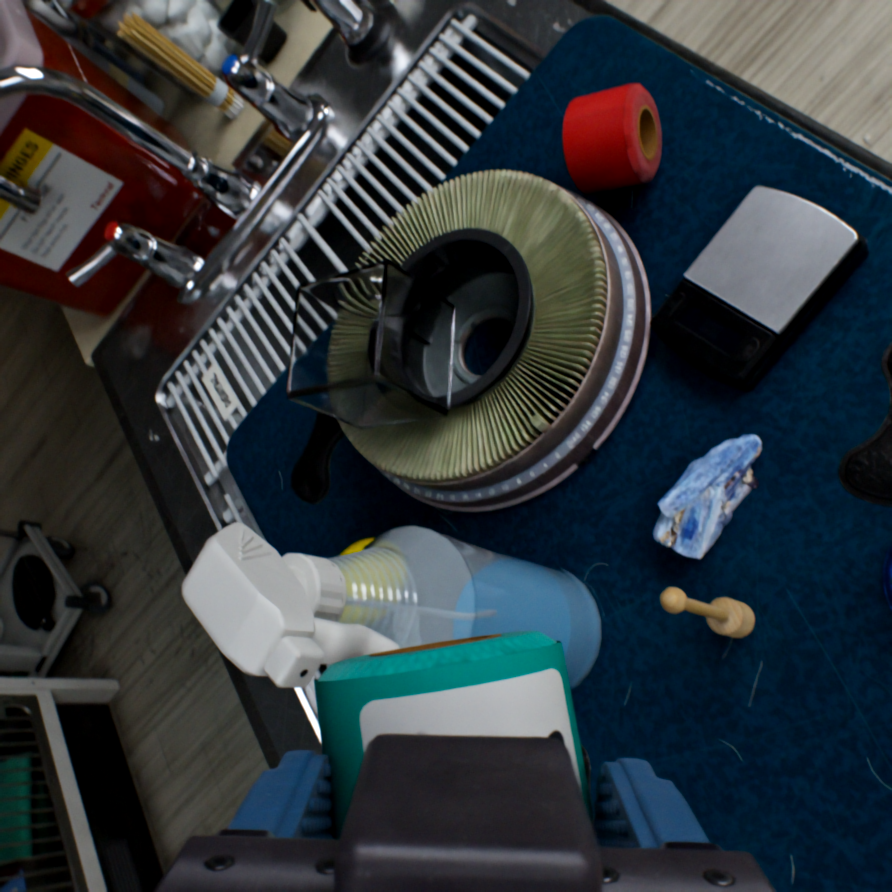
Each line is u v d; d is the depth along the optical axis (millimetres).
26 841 1735
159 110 1028
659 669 479
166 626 2199
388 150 773
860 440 446
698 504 467
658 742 469
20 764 1952
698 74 561
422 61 787
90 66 871
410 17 798
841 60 1487
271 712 685
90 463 2607
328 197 816
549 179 614
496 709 177
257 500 715
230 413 814
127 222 829
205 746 2005
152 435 880
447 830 98
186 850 133
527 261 548
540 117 633
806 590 444
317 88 858
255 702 699
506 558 448
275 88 796
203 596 308
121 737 2196
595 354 496
